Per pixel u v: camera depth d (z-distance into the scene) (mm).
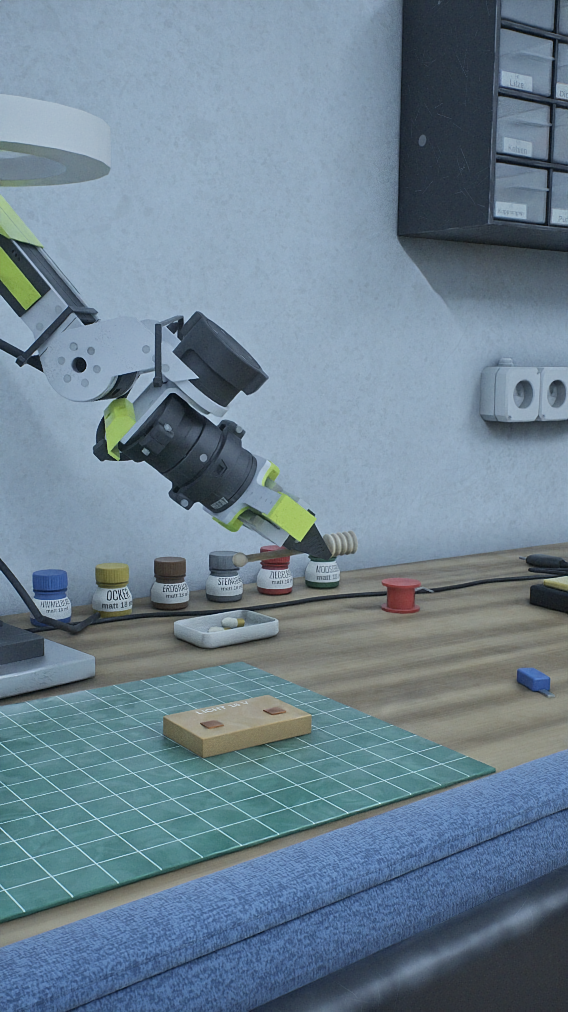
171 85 1172
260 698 803
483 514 1523
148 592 1230
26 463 1129
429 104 1305
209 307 1231
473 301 1463
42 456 1138
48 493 1146
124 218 1159
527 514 1574
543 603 1178
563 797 395
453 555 1499
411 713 825
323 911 323
